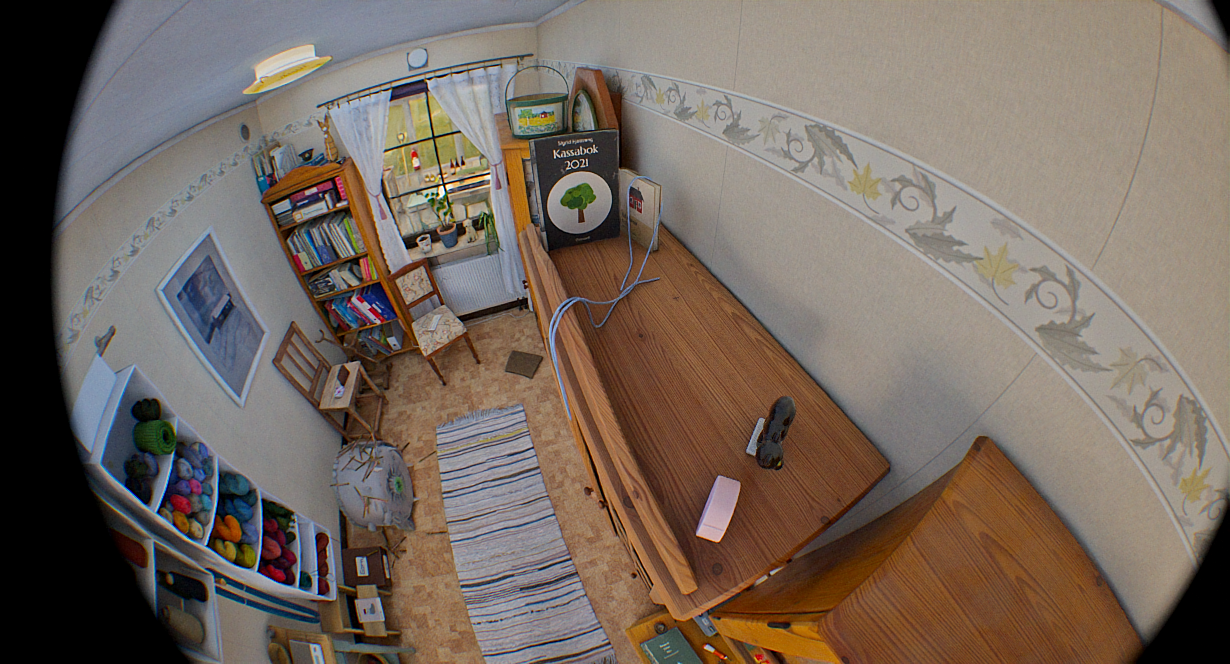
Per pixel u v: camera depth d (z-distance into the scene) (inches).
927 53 8.98
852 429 16.12
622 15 30.44
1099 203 4.67
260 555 14.39
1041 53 4.98
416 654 29.98
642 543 11.73
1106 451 4.03
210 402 22.02
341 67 53.66
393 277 81.52
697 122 24.49
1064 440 5.99
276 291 53.32
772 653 10.47
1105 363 4.72
